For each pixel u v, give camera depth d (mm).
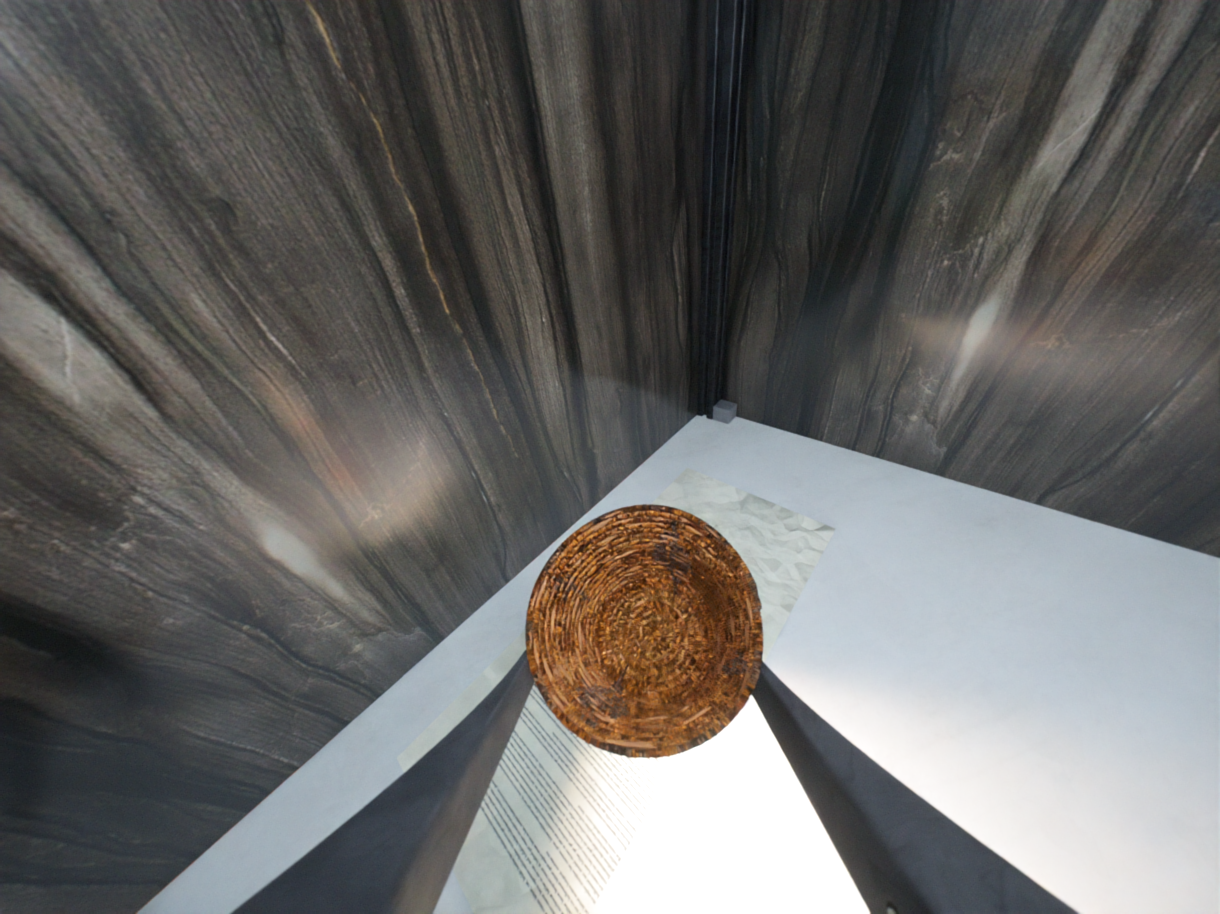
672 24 453
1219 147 336
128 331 235
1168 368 419
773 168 560
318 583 375
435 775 82
